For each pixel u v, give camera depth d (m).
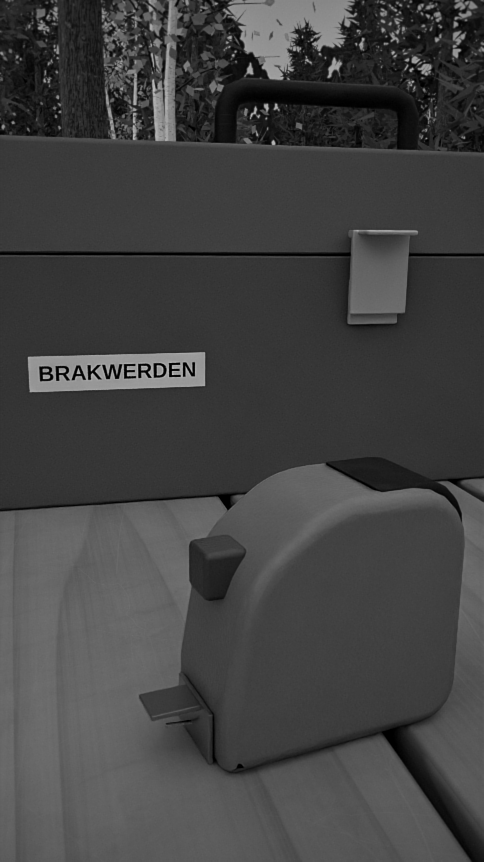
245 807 0.206
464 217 0.444
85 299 0.402
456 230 0.443
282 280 0.424
